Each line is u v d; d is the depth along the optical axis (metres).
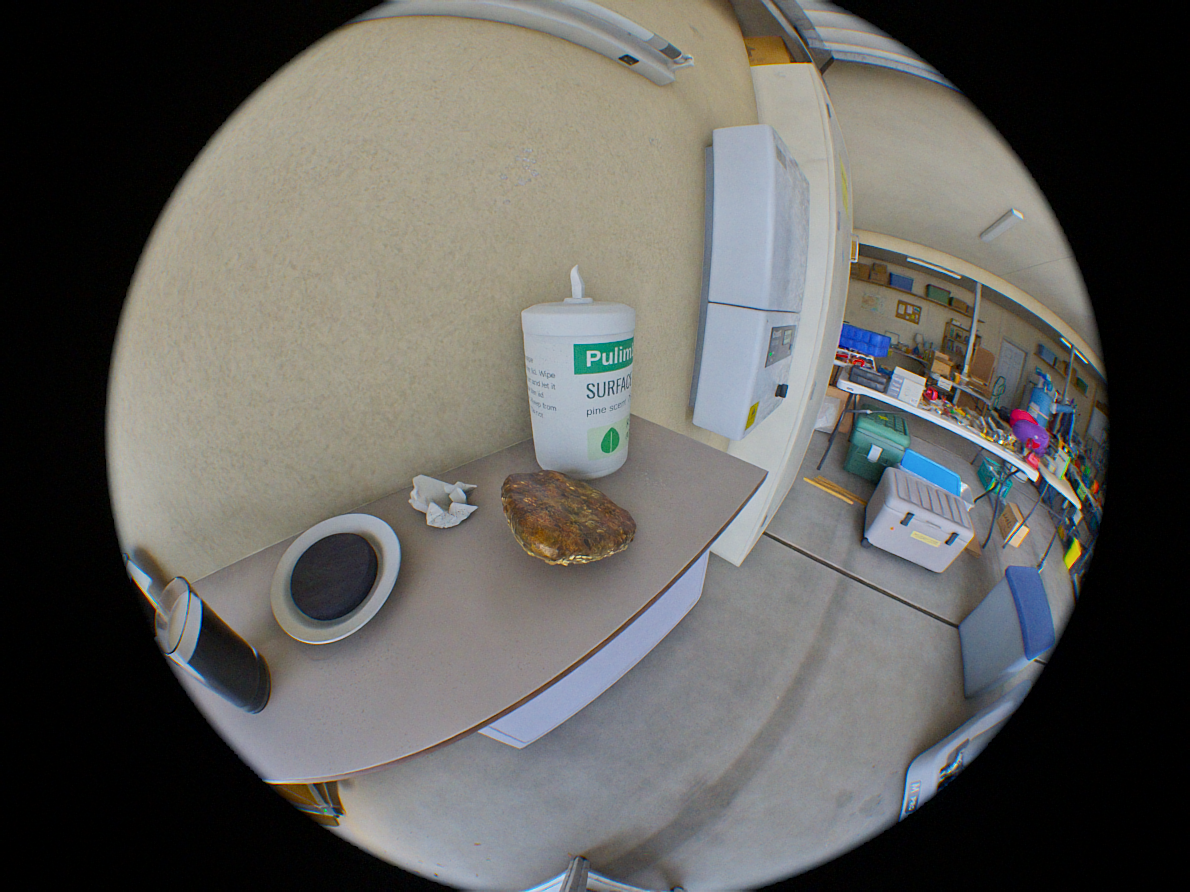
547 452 0.328
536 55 0.147
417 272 0.235
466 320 0.296
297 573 0.154
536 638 0.172
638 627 0.741
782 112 0.425
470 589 0.203
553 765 0.490
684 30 0.185
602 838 0.228
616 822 0.292
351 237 0.171
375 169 0.148
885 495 1.135
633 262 0.429
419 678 0.128
